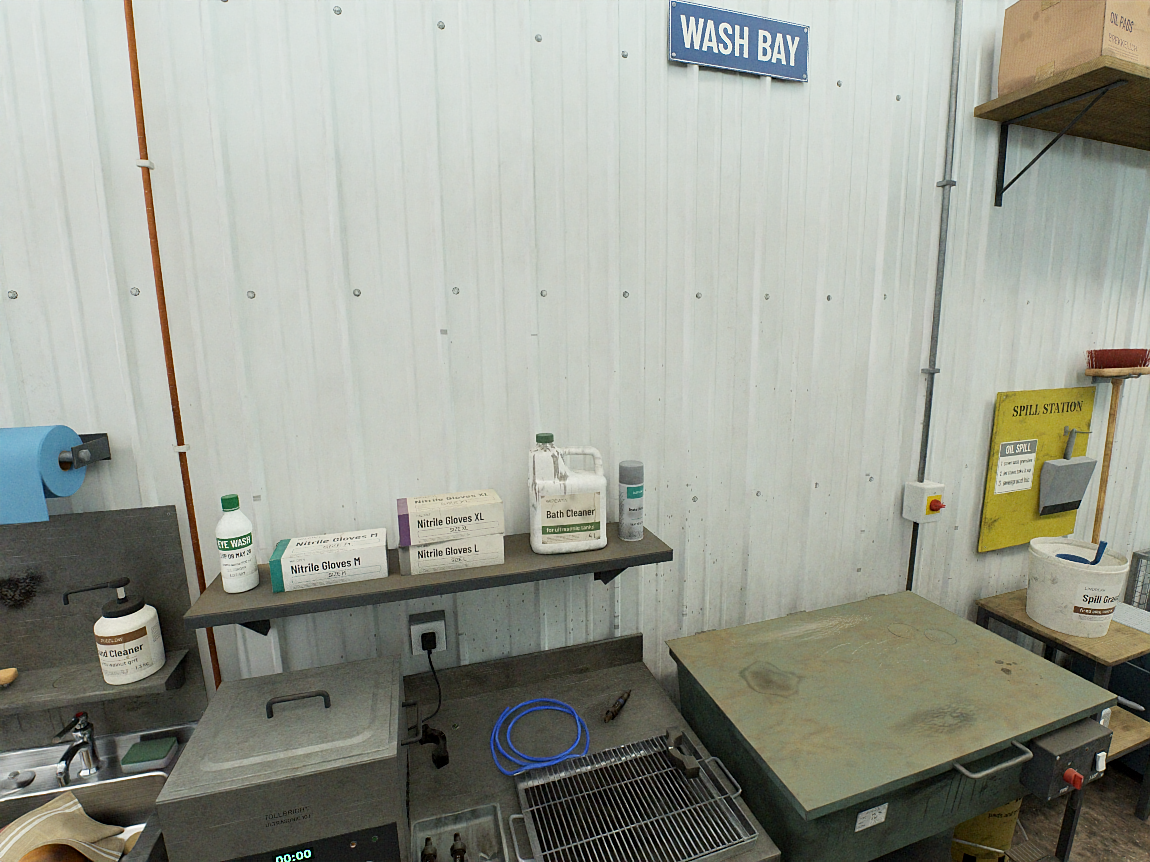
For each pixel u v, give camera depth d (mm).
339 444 1257
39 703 1021
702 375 1510
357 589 1094
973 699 1214
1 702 1012
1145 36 1381
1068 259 1856
